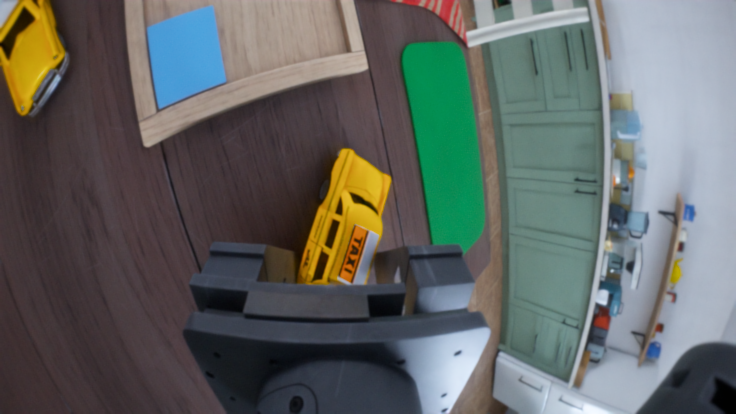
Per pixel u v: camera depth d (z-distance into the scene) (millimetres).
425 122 259
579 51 1024
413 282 95
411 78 244
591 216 1237
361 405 57
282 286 80
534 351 1857
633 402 986
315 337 66
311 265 171
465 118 302
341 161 183
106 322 108
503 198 1884
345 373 64
